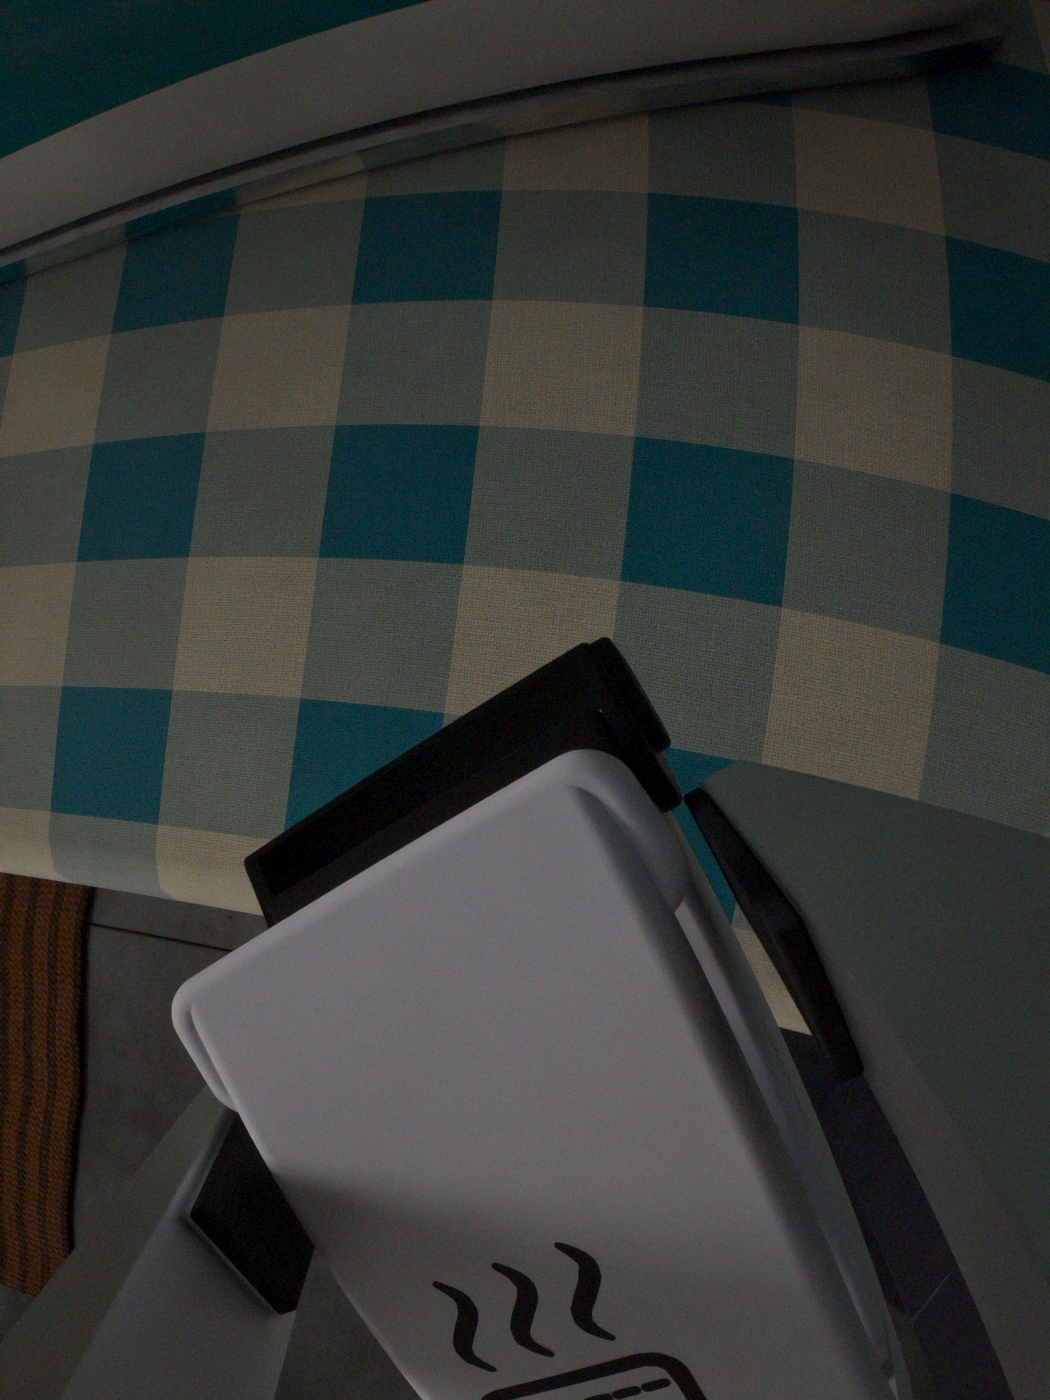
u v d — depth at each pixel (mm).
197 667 154
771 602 113
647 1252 60
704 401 107
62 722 167
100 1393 55
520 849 55
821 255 90
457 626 134
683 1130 56
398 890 60
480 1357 70
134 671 159
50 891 1229
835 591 108
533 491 123
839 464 102
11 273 141
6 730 173
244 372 135
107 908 1207
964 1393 371
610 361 111
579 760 52
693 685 122
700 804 69
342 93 94
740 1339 61
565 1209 62
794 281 94
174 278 133
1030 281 76
